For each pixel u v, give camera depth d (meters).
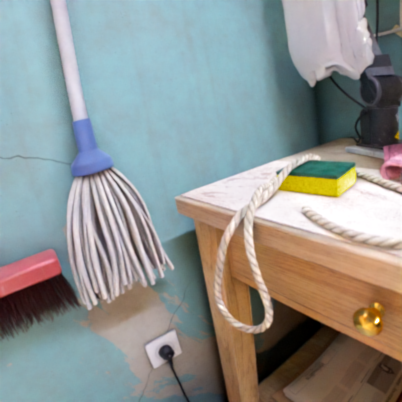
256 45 0.657
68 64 0.385
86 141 0.417
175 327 0.646
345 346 0.699
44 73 0.409
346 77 0.719
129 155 0.521
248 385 0.598
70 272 0.487
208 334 0.714
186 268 0.637
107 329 0.544
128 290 0.561
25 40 0.381
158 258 0.518
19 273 0.378
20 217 0.424
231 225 0.348
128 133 0.513
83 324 0.513
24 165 0.417
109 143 0.495
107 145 0.494
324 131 0.843
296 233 0.287
